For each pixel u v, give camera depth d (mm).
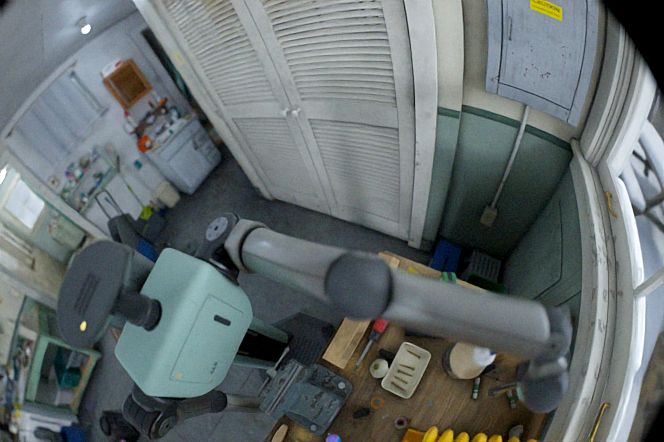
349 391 533
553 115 393
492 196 944
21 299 1385
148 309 384
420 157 953
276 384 490
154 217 2479
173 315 401
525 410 348
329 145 1257
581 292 348
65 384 1702
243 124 1461
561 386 144
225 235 500
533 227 853
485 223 1070
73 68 1145
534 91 387
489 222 1044
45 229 2940
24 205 2391
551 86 326
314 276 364
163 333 388
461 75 543
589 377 184
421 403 473
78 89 1294
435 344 534
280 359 590
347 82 851
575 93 269
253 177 2041
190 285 423
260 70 999
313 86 942
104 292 257
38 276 2272
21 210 2352
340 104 963
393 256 689
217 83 1188
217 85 1224
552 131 483
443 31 443
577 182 429
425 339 549
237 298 534
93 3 525
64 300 222
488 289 1014
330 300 333
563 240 522
